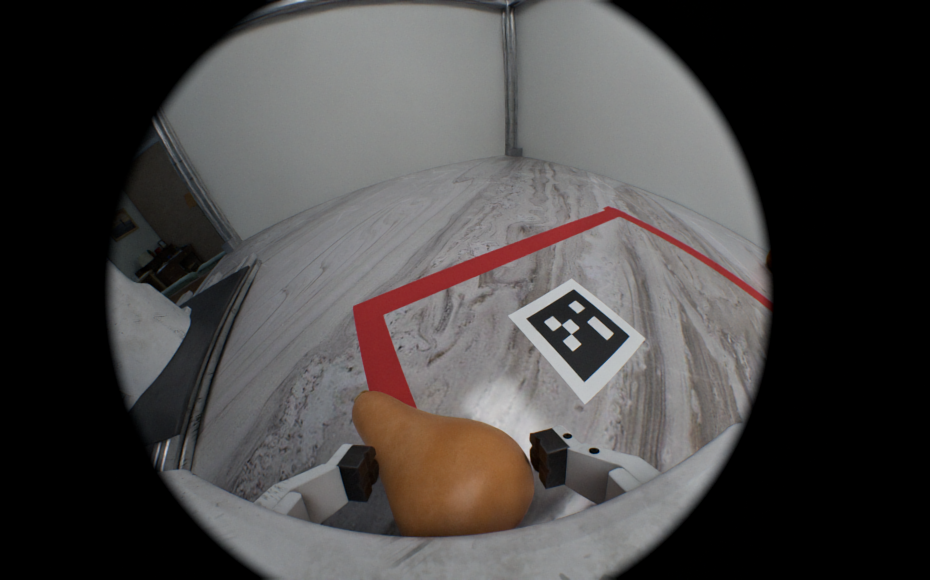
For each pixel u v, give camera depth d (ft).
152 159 4.282
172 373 0.411
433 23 1.220
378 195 1.747
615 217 0.927
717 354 0.315
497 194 1.320
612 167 1.449
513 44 1.486
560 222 0.936
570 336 0.488
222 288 0.787
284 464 0.334
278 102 1.216
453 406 0.418
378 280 0.789
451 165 2.332
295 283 0.886
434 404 0.427
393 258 0.890
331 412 0.431
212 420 0.402
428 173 2.130
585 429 0.324
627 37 0.673
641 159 1.164
